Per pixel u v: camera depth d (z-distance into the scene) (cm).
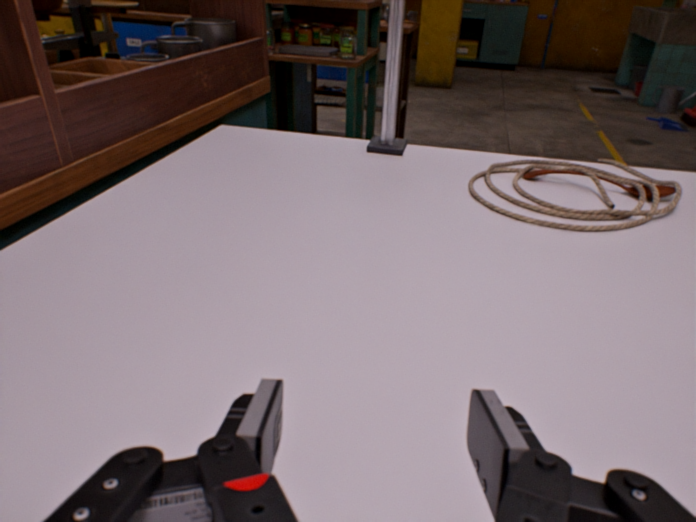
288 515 9.1
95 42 108.1
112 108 72.3
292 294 45.4
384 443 31.5
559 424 33.6
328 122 409.6
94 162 70.0
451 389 35.9
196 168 72.0
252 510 9.3
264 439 13.1
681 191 66.0
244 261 50.1
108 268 47.9
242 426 13.1
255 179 69.4
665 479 30.3
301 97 303.9
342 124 406.3
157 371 36.2
